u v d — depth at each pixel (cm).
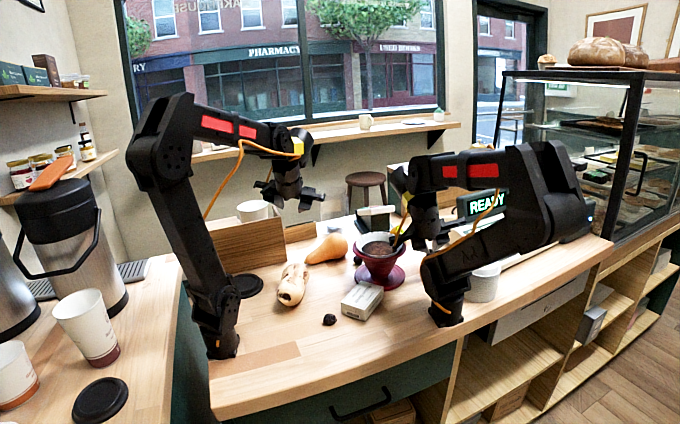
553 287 68.0
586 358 123.0
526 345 102.6
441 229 67.1
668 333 143.3
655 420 104.5
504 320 65.9
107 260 62.2
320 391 49.3
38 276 48.8
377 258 66.4
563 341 95.7
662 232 100.0
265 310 65.3
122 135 173.0
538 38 275.0
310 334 58.0
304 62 205.2
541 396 106.6
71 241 53.7
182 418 54.6
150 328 59.6
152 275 79.6
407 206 62.5
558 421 111.4
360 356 52.2
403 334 56.3
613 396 116.6
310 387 48.1
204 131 44.1
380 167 246.9
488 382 90.8
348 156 234.2
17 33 99.0
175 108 37.4
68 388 43.8
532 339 104.7
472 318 58.3
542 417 114.6
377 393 57.6
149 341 56.0
